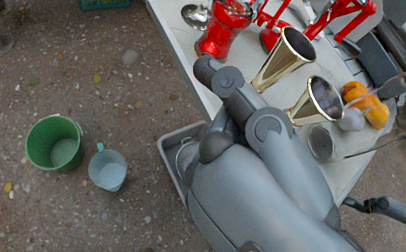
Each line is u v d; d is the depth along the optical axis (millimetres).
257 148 87
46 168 640
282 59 183
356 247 62
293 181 73
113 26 1240
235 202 78
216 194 84
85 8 1202
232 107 99
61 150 849
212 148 89
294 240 65
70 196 795
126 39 1235
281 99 321
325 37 503
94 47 1125
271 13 435
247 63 326
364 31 443
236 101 97
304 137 306
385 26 560
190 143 996
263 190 74
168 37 287
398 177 1843
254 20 337
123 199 876
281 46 177
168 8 315
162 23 294
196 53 291
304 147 82
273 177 78
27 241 655
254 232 73
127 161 951
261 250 71
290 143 81
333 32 519
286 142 81
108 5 1271
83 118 950
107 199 852
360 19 275
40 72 951
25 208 703
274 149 81
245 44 346
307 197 70
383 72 469
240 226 77
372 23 418
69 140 879
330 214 71
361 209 691
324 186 73
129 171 934
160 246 850
